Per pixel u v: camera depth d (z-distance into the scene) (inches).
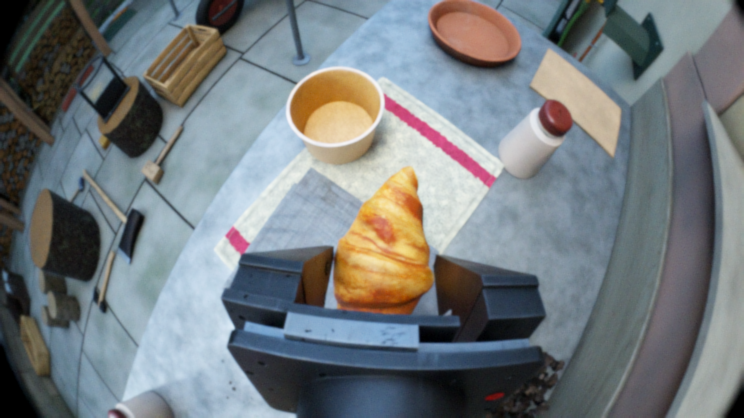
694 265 6.48
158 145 50.45
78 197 45.72
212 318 11.86
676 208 9.17
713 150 5.94
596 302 12.65
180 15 62.54
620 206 14.48
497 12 16.87
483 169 14.37
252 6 62.81
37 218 26.43
